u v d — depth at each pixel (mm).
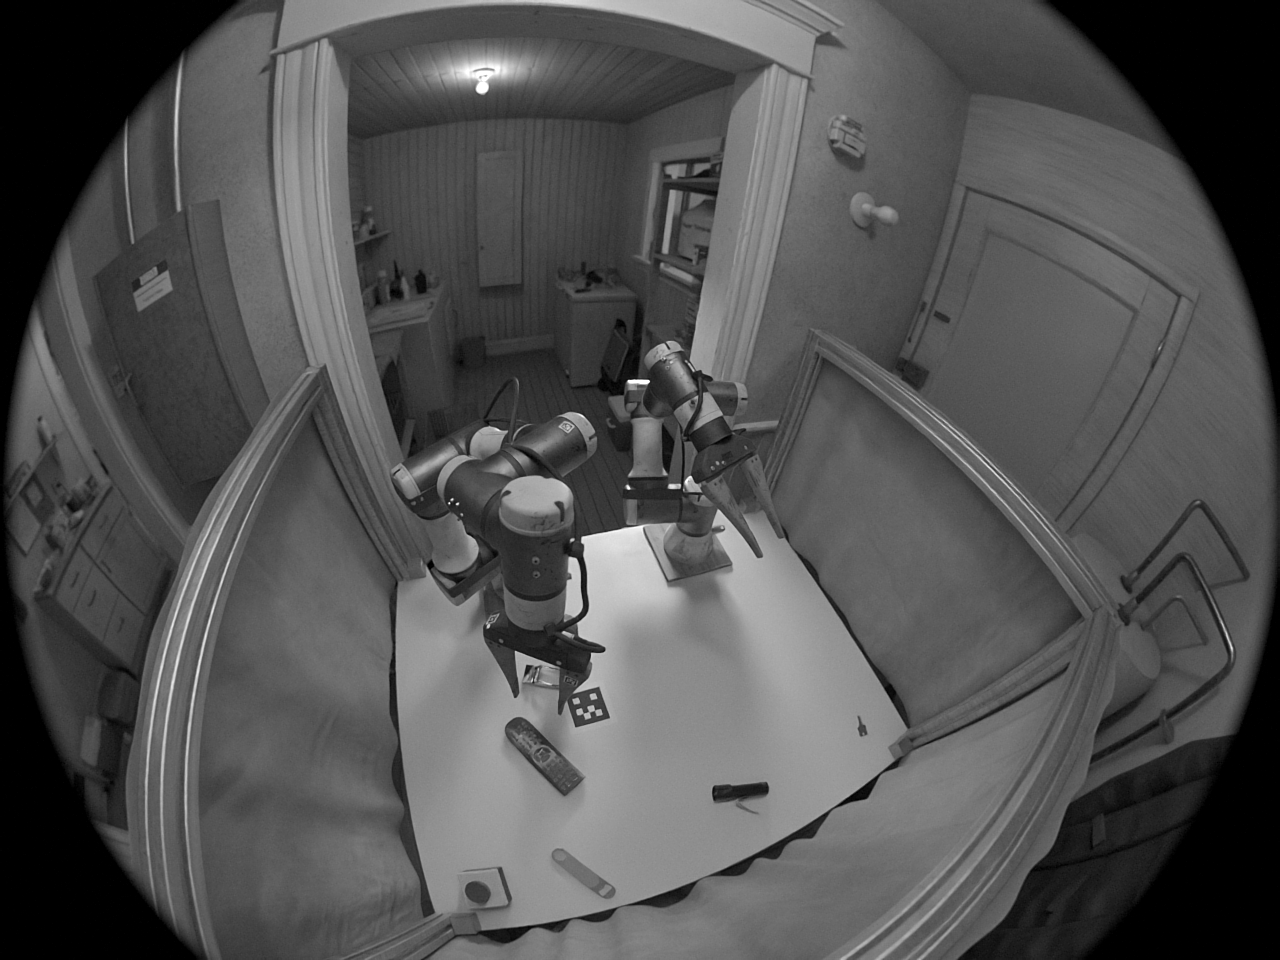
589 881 410
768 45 382
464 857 407
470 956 220
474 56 812
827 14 281
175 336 296
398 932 196
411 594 786
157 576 1050
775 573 954
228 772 138
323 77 197
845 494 827
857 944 85
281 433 331
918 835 236
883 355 1221
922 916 77
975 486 494
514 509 283
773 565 974
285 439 344
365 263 2341
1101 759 233
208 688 164
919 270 975
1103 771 219
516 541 295
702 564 942
